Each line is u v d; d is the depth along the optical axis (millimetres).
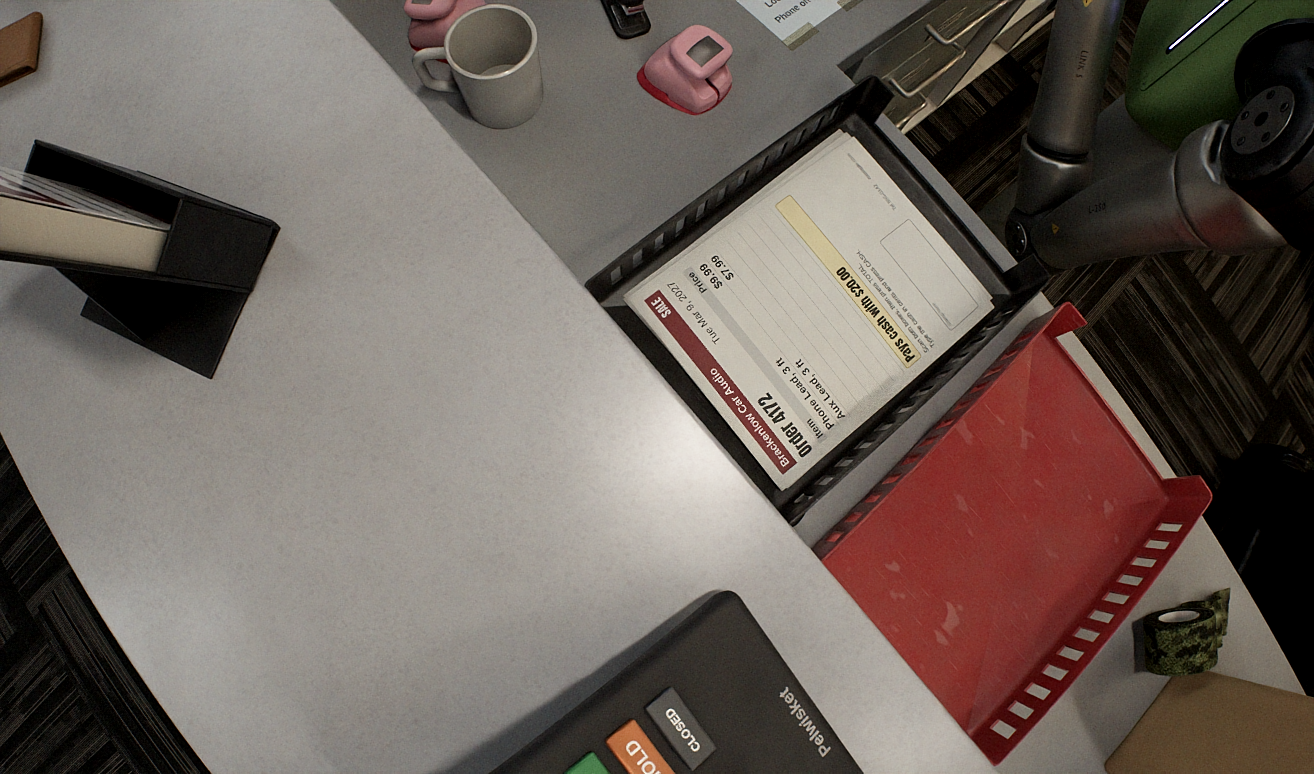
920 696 334
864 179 654
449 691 324
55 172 280
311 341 342
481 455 339
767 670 300
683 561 337
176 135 353
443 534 333
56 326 335
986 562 621
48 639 1435
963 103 1731
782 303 634
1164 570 633
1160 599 629
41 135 349
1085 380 643
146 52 359
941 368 625
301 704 319
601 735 263
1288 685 623
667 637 295
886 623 610
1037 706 560
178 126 353
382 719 320
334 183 353
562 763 254
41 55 356
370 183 354
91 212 219
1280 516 1384
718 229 643
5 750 1383
